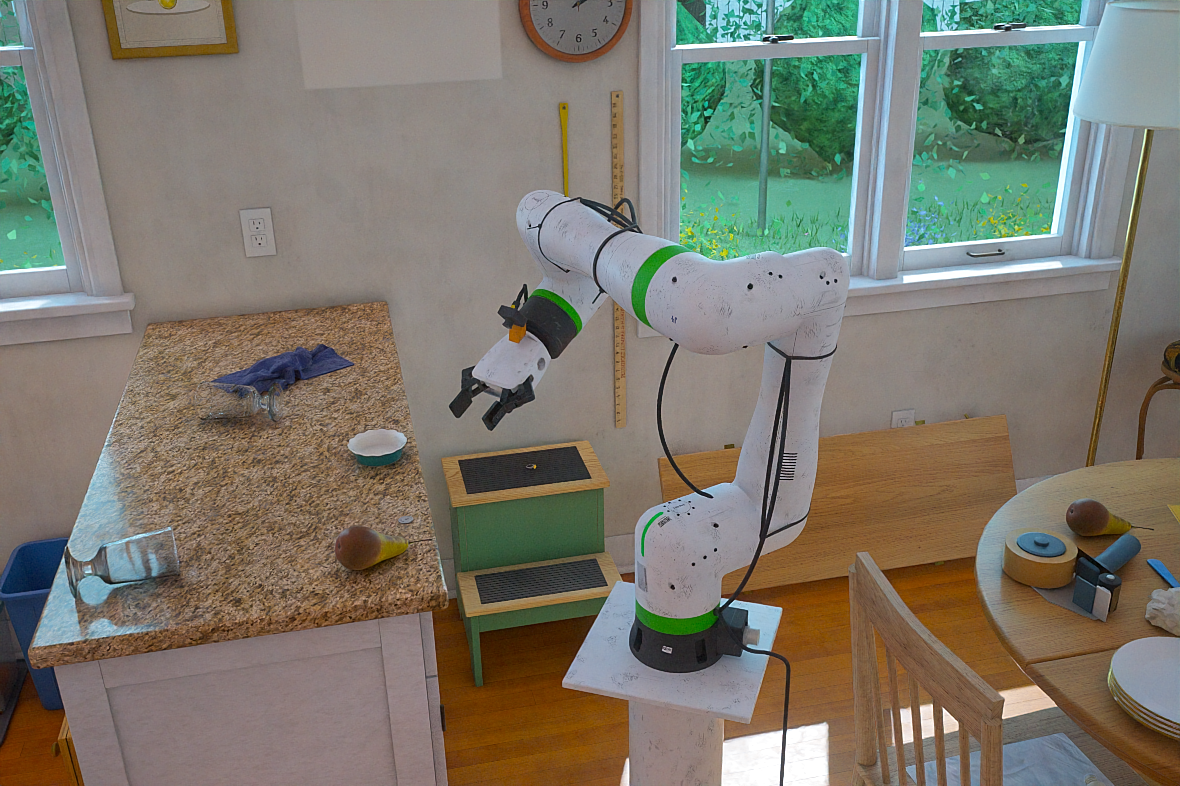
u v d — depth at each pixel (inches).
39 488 112.09
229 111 102.23
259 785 68.84
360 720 68.61
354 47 102.46
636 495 127.96
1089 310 131.87
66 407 109.51
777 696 110.02
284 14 100.07
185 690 65.07
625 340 120.04
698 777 72.80
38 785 101.10
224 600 64.66
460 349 116.27
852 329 125.73
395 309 113.04
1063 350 133.28
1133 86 107.45
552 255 70.12
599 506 114.72
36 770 102.87
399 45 103.26
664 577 67.08
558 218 69.46
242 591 65.46
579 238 67.69
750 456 68.93
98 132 100.47
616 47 107.72
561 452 118.68
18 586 109.44
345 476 78.21
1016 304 129.28
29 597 103.94
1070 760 75.89
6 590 106.04
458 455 120.98
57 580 66.96
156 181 103.19
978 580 74.69
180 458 81.32
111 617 63.36
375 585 65.73
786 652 116.33
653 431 125.18
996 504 130.29
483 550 113.71
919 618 121.19
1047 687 64.92
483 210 111.07
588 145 110.85
